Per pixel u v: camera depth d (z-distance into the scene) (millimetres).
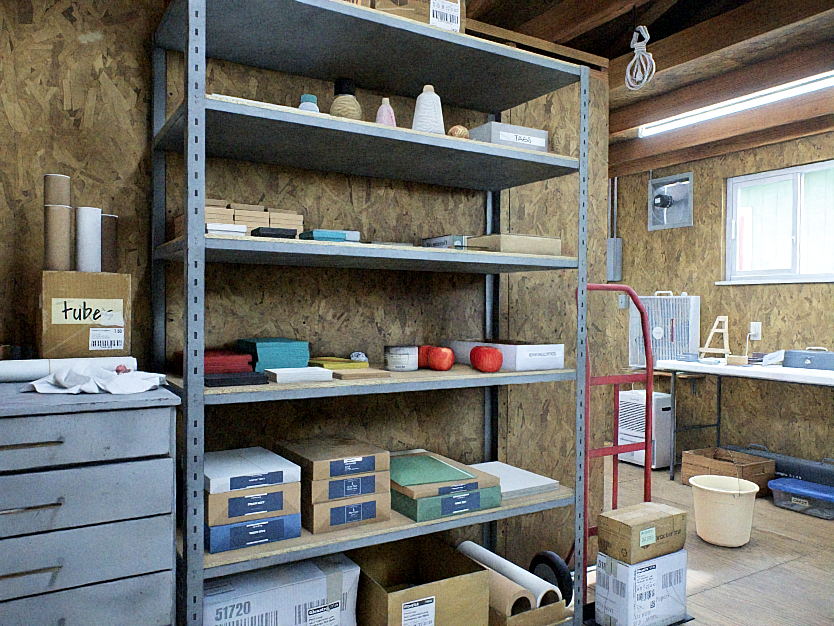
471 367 1997
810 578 2576
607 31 4447
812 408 3855
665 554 2159
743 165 4223
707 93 3308
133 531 1128
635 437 4365
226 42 1735
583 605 2194
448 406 2298
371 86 2072
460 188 2309
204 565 1414
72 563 1080
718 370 3689
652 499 3626
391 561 2137
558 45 2542
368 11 1591
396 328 2184
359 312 2112
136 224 1762
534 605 1919
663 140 4258
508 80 2007
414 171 2026
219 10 1547
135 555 1130
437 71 1936
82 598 1088
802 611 2293
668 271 4716
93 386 1194
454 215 2297
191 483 1391
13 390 1230
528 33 2653
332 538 1578
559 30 2499
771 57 3022
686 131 4110
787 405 3981
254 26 1634
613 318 5156
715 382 4396
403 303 2196
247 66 1910
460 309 2318
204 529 1513
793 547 2911
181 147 1743
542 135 2025
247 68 1910
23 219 1626
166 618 1158
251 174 1921
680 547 2205
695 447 4527
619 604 2097
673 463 4031
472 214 2337
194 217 1385
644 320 2374
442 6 1828
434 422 2269
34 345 1644
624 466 4379
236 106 1430
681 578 2202
